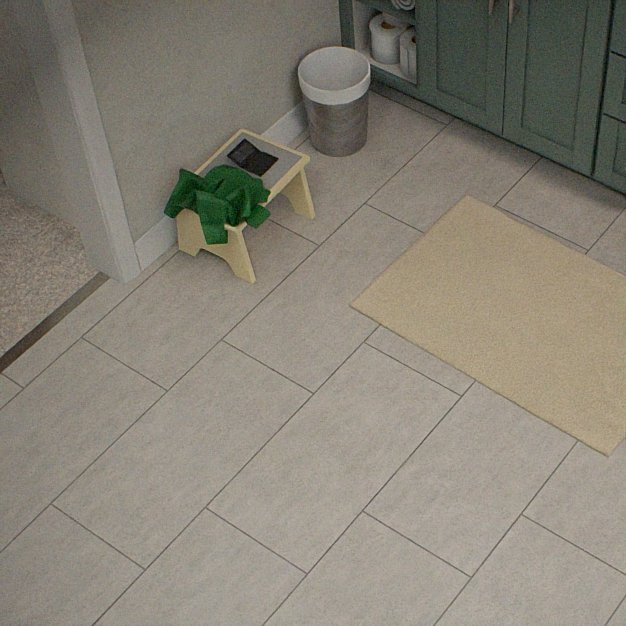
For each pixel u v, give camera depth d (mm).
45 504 2902
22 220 3474
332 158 3623
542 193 3532
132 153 3117
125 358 3169
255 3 3249
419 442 3008
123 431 3029
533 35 3190
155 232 3331
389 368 3147
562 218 3471
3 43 3020
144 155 3160
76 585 2771
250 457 2982
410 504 2901
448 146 3653
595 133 3290
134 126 3076
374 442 3009
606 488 2927
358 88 3442
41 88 2889
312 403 3080
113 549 2828
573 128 3325
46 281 3332
